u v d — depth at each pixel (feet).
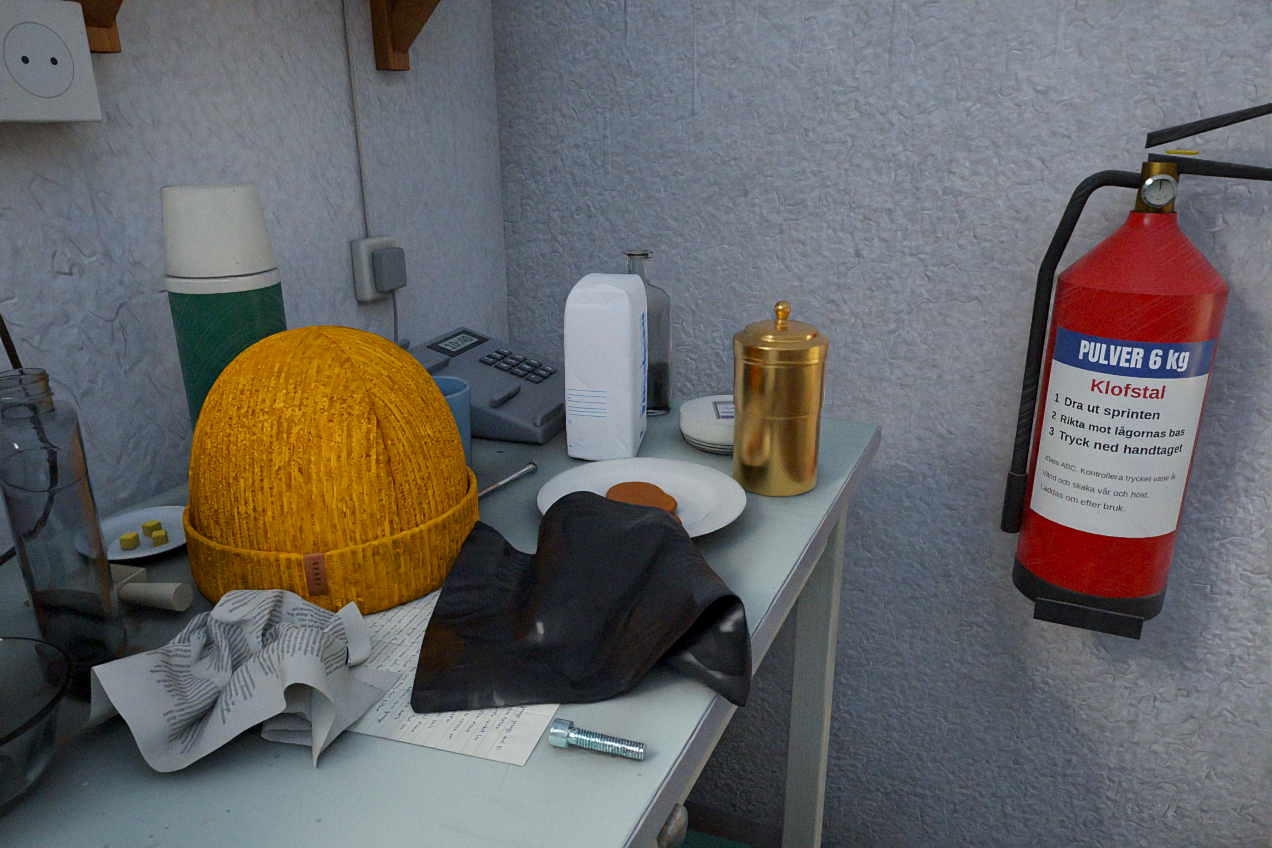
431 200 3.693
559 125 3.924
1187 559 3.378
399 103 3.439
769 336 2.462
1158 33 2.928
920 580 3.857
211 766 1.532
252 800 1.455
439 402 2.127
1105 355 2.807
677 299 3.939
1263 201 2.946
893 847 4.334
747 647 1.686
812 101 3.448
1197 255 2.764
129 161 2.476
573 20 3.753
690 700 1.693
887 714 4.126
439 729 1.616
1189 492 3.305
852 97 3.383
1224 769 3.557
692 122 3.671
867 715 4.172
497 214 4.143
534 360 3.478
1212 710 3.507
